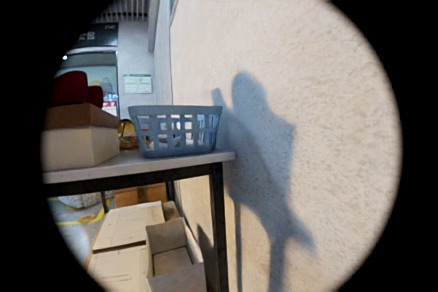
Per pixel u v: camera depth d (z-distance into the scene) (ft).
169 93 3.993
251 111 0.905
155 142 0.894
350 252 0.449
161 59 5.307
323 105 0.518
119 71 9.189
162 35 4.706
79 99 0.768
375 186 0.387
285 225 0.735
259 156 0.877
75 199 5.098
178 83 2.827
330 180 0.519
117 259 1.961
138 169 0.789
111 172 0.737
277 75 0.696
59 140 0.664
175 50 2.884
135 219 3.076
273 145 0.768
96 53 8.653
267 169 0.826
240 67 0.961
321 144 0.541
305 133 0.599
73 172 0.663
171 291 1.410
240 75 0.971
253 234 1.004
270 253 0.853
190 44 1.924
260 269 0.955
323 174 0.543
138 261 1.957
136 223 2.927
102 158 0.866
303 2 0.508
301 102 0.600
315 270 0.579
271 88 0.741
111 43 8.688
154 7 5.832
